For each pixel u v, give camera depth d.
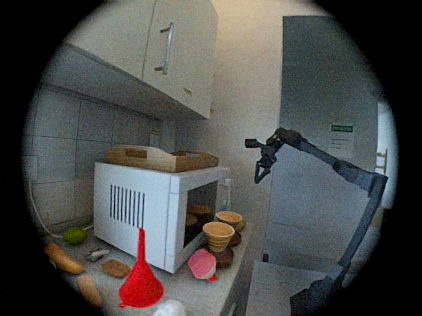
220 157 1.017
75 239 0.435
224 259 0.454
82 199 0.584
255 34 0.933
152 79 0.466
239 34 0.970
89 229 0.560
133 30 0.375
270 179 0.907
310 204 2.025
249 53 0.949
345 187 1.870
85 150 0.583
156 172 0.407
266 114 0.916
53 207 0.483
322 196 1.972
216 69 1.028
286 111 2.140
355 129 1.826
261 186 0.925
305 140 0.532
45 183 0.458
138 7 0.372
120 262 0.399
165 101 0.607
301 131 2.072
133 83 0.447
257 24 0.927
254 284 0.548
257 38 0.929
